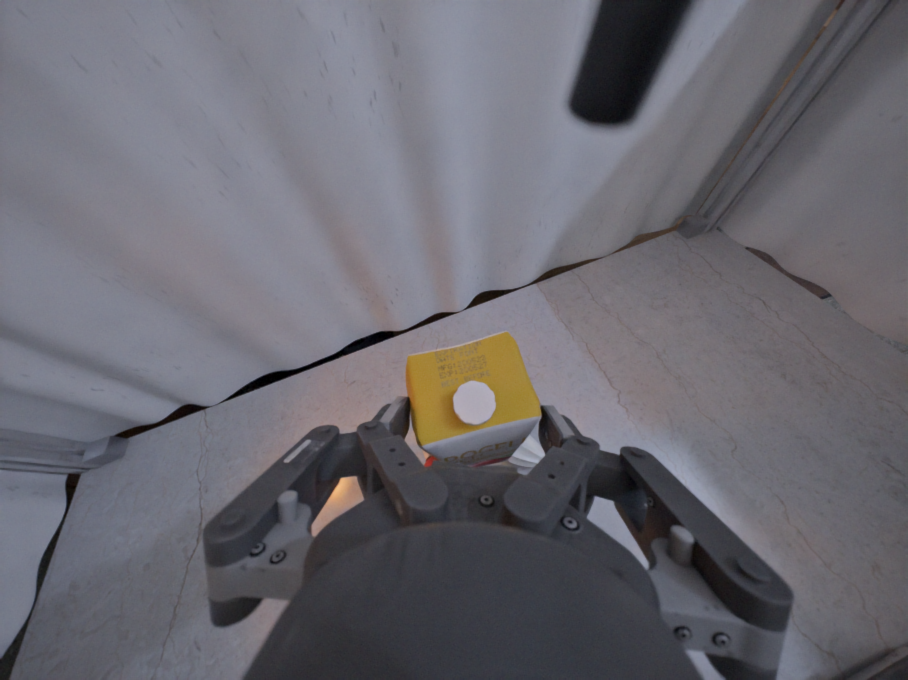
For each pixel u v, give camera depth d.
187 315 0.430
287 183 0.343
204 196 0.315
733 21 0.359
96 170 0.268
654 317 0.564
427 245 0.478
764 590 0.059
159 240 0.331
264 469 0.498
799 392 0.459
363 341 0.966
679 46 0.364
